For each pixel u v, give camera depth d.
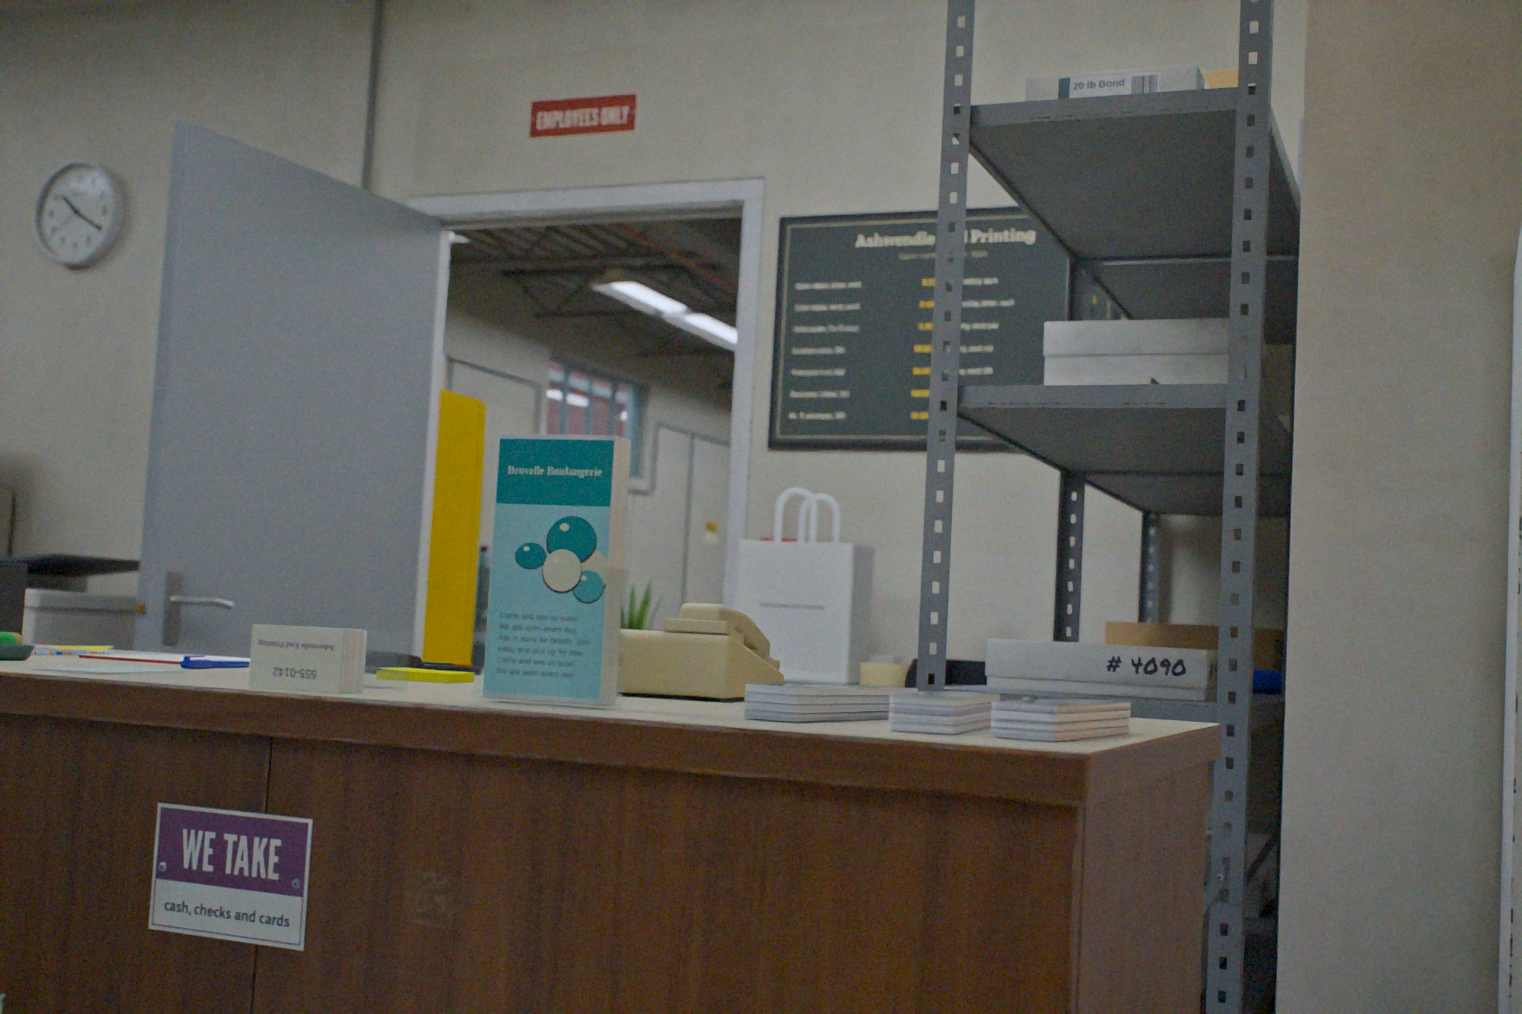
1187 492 3.162
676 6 4.230
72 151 4.926
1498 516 1.866
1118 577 3.705
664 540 13.653
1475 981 1.836
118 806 1.433
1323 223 1.962
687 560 14.067
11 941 1.464
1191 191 2.456
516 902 1.286
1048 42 3.867
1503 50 1.905
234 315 3.795
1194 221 2.624
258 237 3.857
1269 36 2.052
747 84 4.139
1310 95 1.979
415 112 4.493
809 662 3.628
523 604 1.369
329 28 4.621
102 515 4.770
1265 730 3.565
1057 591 2.880
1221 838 1.994
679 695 1.609
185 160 3.661
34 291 4.934
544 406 11.824
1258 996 2.245
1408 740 1.881
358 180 4.543
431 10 4.502
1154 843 1.421
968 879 1.159
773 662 1.760
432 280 4.411
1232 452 2.027
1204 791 1.698
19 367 4.931
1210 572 3.634
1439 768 1.867
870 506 3.931
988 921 1.152
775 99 4.108
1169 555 3.669
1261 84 2.051
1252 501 2.013
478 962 1.294
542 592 1.365
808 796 1.207
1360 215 1.947
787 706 1.296
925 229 3.924
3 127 5.034
